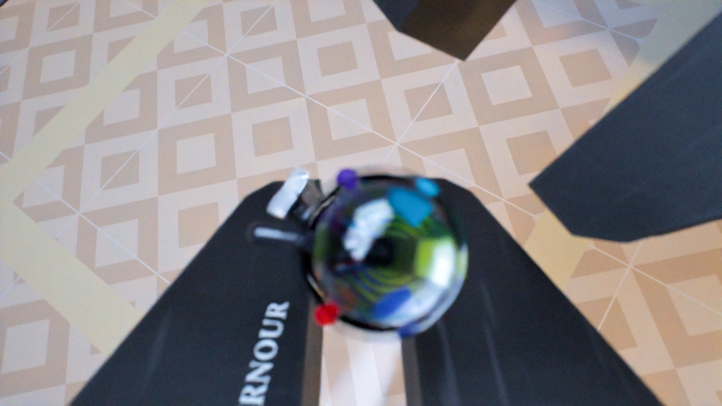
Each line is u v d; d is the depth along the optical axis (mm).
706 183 58
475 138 389
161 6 494
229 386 65
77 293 371
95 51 478
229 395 64
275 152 405
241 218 91
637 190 63
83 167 421
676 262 331
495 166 377
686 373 302
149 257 378
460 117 399
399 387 318
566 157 68
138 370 67
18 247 394
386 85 421
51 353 354
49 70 474
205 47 463
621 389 64
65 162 425
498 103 400
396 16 90
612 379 65
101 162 421
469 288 77
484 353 68
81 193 410
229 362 67
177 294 77
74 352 352
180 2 493
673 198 60
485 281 78
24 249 393
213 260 83
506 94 403
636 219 63
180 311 75
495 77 411
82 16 501
